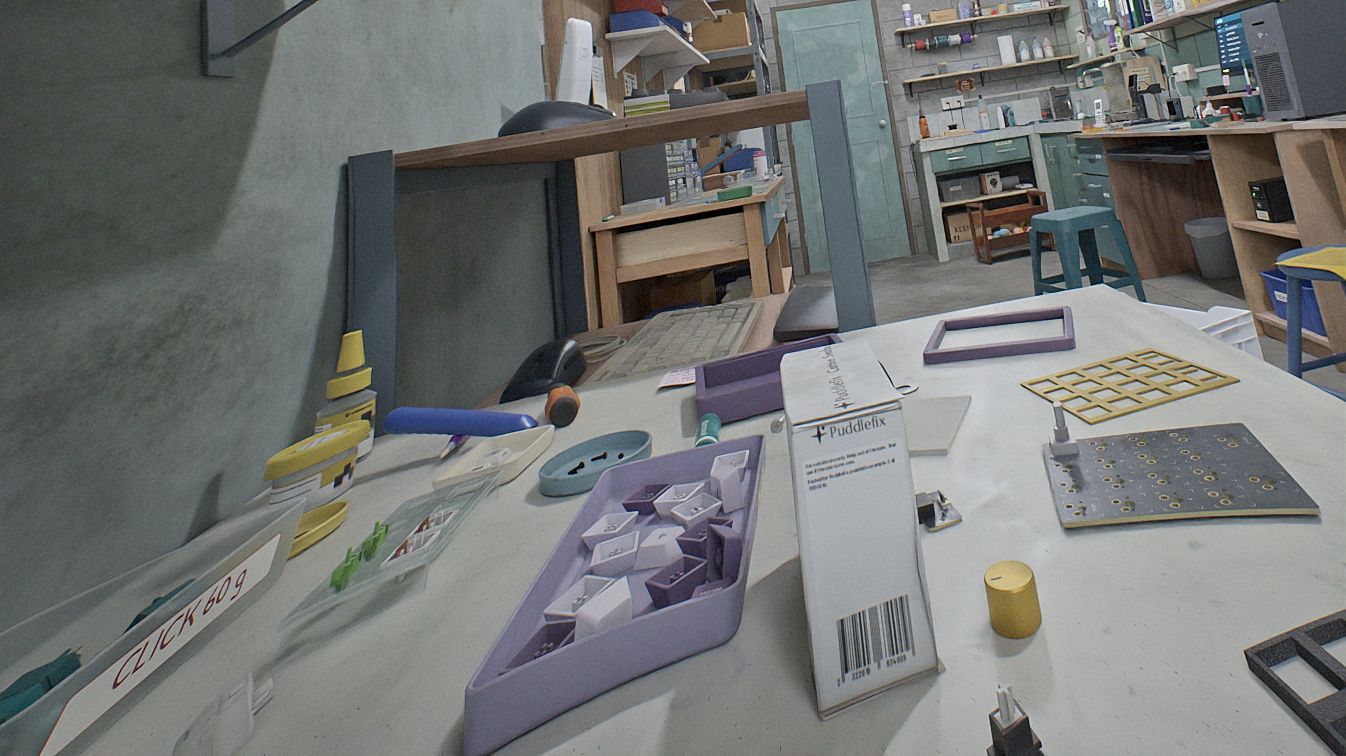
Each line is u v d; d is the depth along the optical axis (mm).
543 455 519
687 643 289
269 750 336
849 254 737
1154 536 310
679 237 2347
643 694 281
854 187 749
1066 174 5126
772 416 511
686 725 264
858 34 6226
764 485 409
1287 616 268
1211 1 3654
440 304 852
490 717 282
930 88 6197
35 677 434
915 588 261
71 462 516
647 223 2720
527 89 1193
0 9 494
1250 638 260
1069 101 5564
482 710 282
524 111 894
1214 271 3835
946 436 423
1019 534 323
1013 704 227
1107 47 5589
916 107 6159
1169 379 464
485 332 948
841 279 732
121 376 531
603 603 298
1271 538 303
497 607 356
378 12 807
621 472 427
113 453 532
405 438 632
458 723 302
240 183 604
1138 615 271
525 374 844
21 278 491
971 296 4248
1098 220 3404
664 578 326
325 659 371
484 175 972
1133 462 361
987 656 262
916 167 5956
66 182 507
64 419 510
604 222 2300
